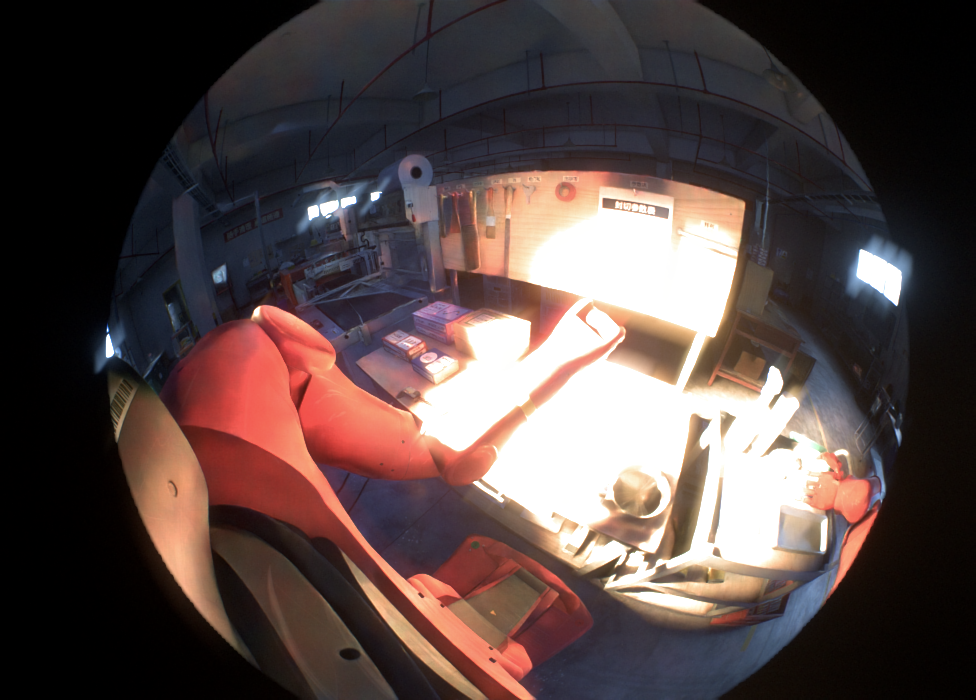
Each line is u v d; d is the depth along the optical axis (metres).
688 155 3.939
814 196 1.070
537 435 0.645
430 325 1.040
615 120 3.968
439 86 2.521
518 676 0.100
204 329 1.875
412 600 0.085
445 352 0.992
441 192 0.933
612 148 5.117
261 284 5.187
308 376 0.158
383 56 1.176
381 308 1.424
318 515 0.071
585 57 1.443
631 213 0.551
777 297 4.424
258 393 0.067
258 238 4.509
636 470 0.520
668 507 0.433
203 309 1.782
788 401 0.331
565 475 0.544
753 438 0.413
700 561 0.276
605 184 0.574
